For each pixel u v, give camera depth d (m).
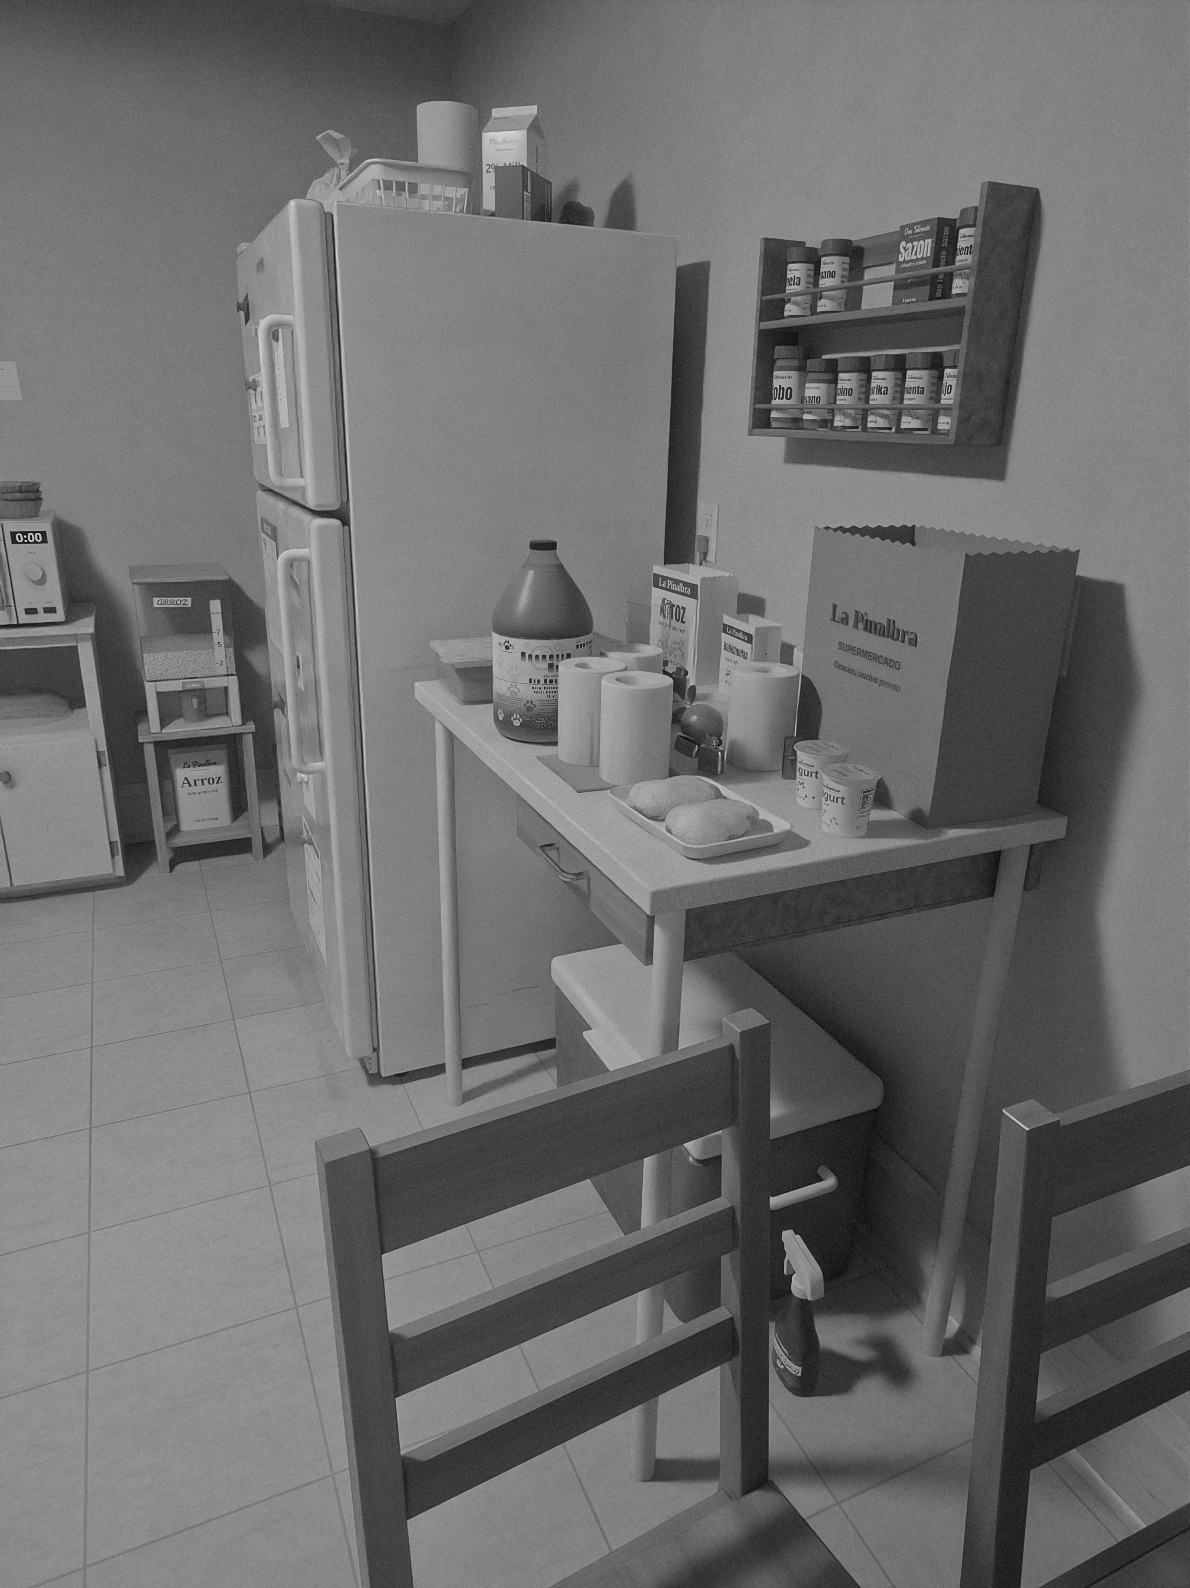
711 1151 1.523
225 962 2.709
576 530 1.997
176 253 2.988
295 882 2.616
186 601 2.995
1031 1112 0.744
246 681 3.442
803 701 1.479
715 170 1.909
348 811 1.986
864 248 1.561
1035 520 1.339
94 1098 2.166
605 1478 1.414
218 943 2.805
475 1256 1.782
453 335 1.793
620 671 1.425
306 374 1.719
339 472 1.796
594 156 2.342
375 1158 0.706
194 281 3.028
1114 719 1.266
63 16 2.722
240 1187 1.928
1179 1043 1.236
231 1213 1.865
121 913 2.958
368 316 1.729
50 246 2.863
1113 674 1.259
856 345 1.613
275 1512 1.361
